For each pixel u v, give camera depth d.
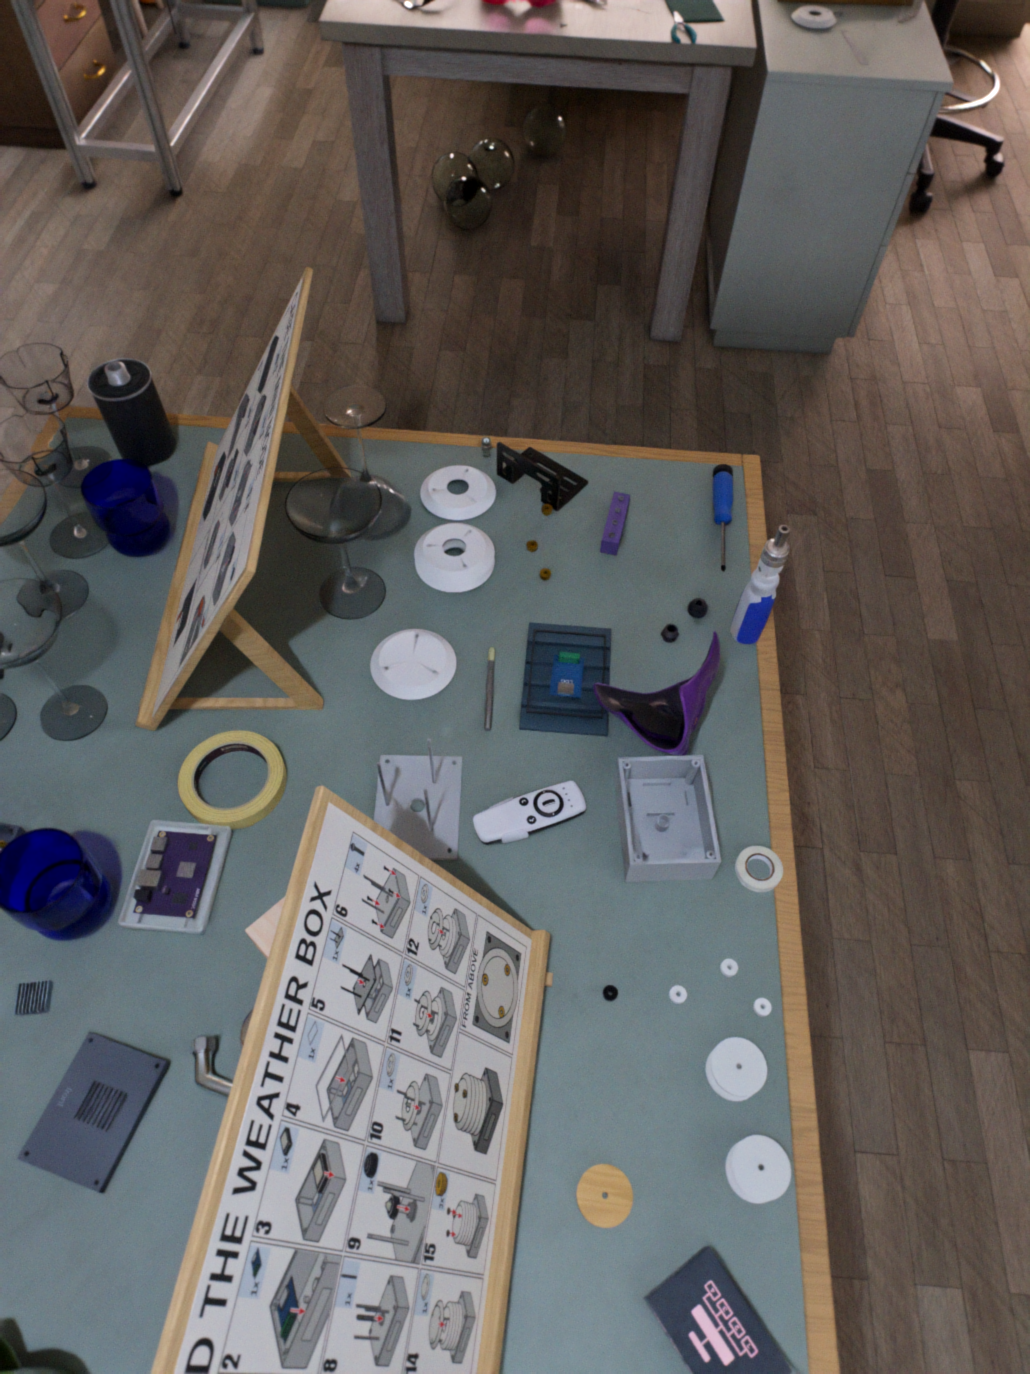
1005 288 2.759
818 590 2.114
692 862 0.908
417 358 2.525
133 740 1.021
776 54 2.028
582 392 2.464
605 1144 0.813
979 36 3.665
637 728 0.990
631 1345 0.735
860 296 2.410
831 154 2.121
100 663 1.075
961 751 1.892
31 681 1.060
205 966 0.889
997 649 2.034
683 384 2.491
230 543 0.903
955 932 1.685
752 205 2.234
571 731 1.035
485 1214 0.750
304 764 1.010
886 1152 1.486
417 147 3.119
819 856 1.760
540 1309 0.746
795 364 2.547
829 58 2.024
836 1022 1.594
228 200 2.922
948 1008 1.611
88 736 1.023
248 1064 0.576
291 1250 0.578
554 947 0.906
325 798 0.680
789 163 2.145
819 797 1.828
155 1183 0.789
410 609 1.128
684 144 2.143
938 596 2.112
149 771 1.001
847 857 1.760
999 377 2.536
